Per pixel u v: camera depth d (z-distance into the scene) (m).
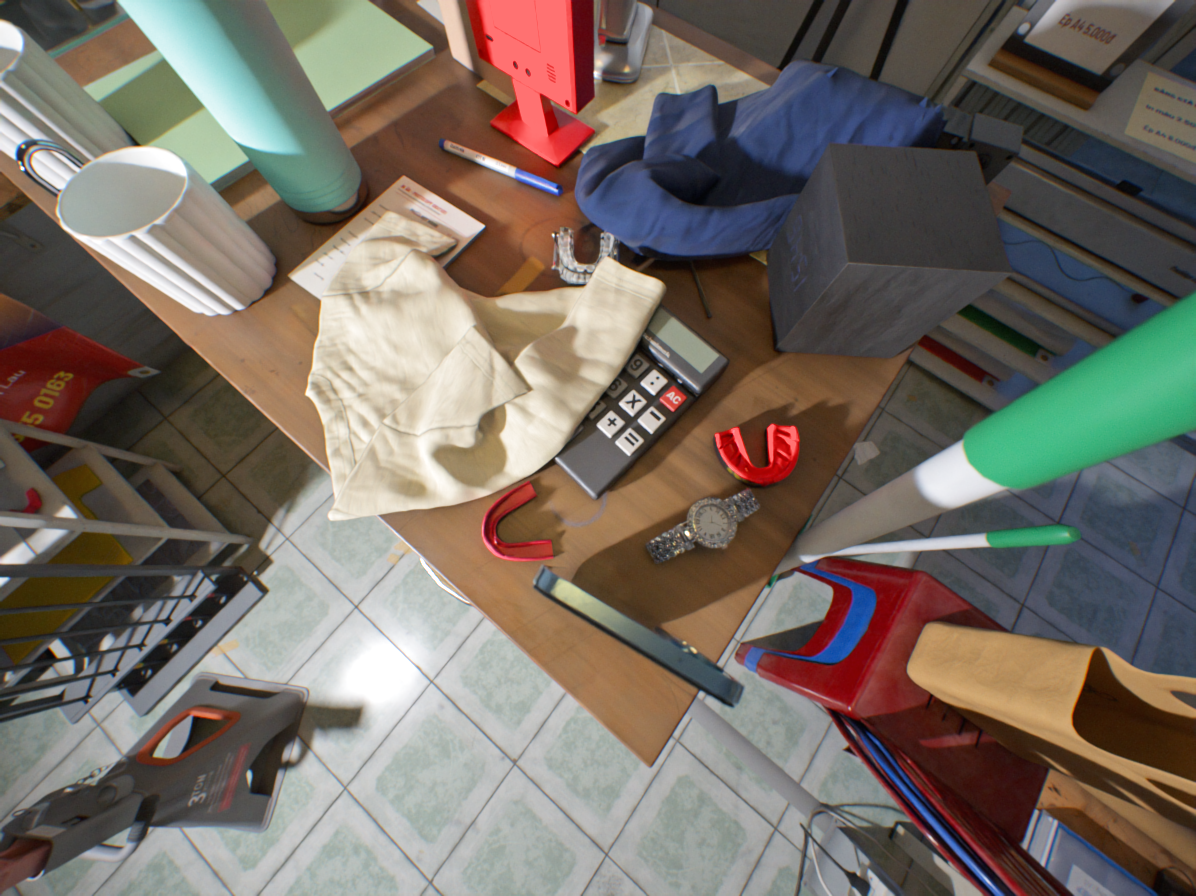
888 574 0.794
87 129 0.358
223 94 0.271
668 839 0.969
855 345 0.328
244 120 0.287
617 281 0.328
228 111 0.281
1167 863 0.812
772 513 0.303
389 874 0.940
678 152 0.386
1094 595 1.156
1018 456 0.119
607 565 0.290
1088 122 0.740
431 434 0.285
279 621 1.095
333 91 0.416
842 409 0.330
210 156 0.387
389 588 1.125
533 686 1.060
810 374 0.339
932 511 0.167
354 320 0.332
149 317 1.202
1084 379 0.099
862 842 0.970
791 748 1.030
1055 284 1.024
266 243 0.368
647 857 0.958
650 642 0.122
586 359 0.306
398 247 0.357
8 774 0.982
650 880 0.946
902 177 0.266
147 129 0.395
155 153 0.292
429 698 1.048
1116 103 0.757
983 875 0.405
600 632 0.277
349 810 0.974
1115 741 0.569
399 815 0.973
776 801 0.996
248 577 1.113
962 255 0.248
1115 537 1.207
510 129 0.409
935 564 1.174
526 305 0.336
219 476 1.210
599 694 0.266
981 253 0.249
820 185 0.283
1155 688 0.474
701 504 0.257
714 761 1.019
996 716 0.578
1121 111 0.751
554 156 0.399
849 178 0.265
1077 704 0.624
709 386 0.324
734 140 0.373
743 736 1.035
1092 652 0.499
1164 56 0.819
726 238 0.334
